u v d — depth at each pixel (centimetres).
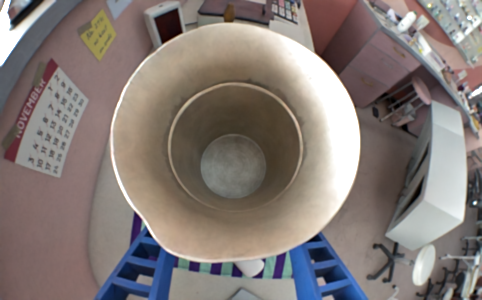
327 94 6.1
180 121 9.0
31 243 11.7
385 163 130.7
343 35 93.8
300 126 8.3
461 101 66.9
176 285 27.4
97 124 28.6
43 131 15.0
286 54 6.4
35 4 6.3
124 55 30.8
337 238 107.5
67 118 19.8
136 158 5.5
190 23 44.9
